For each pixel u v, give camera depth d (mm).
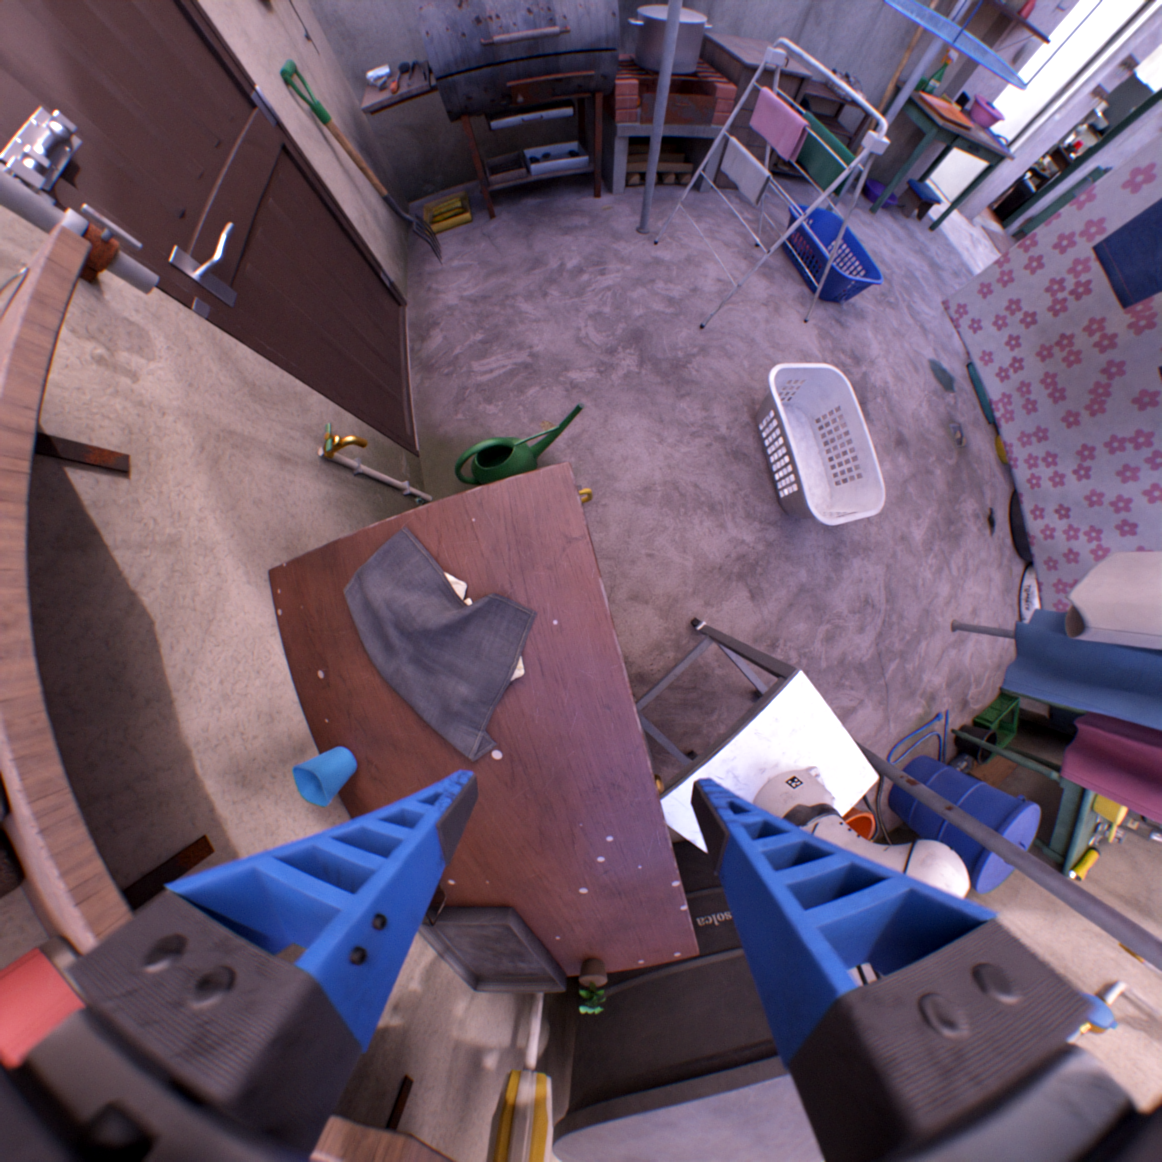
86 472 135
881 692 1217
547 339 1243
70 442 115
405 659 405
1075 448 422
